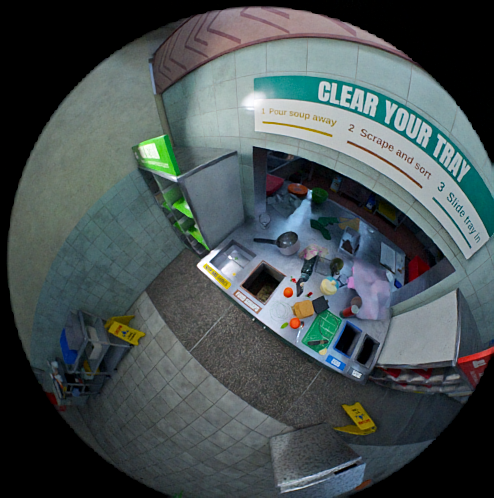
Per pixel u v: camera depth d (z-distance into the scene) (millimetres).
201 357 1378
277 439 716
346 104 237
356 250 992
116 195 862
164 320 1586
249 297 880
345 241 1105
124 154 689
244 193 1058
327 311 815
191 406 1001
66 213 400
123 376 1009
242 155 774
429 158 150
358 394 996
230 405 1065
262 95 367
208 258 1030
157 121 718
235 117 555
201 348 1437
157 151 472
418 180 244
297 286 871
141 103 432
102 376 761
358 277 915
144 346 1353
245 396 1141
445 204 183
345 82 157
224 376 1271
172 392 1070
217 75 315
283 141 554
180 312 1661
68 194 350
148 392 986
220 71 286
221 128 666
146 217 1330
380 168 346
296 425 882
